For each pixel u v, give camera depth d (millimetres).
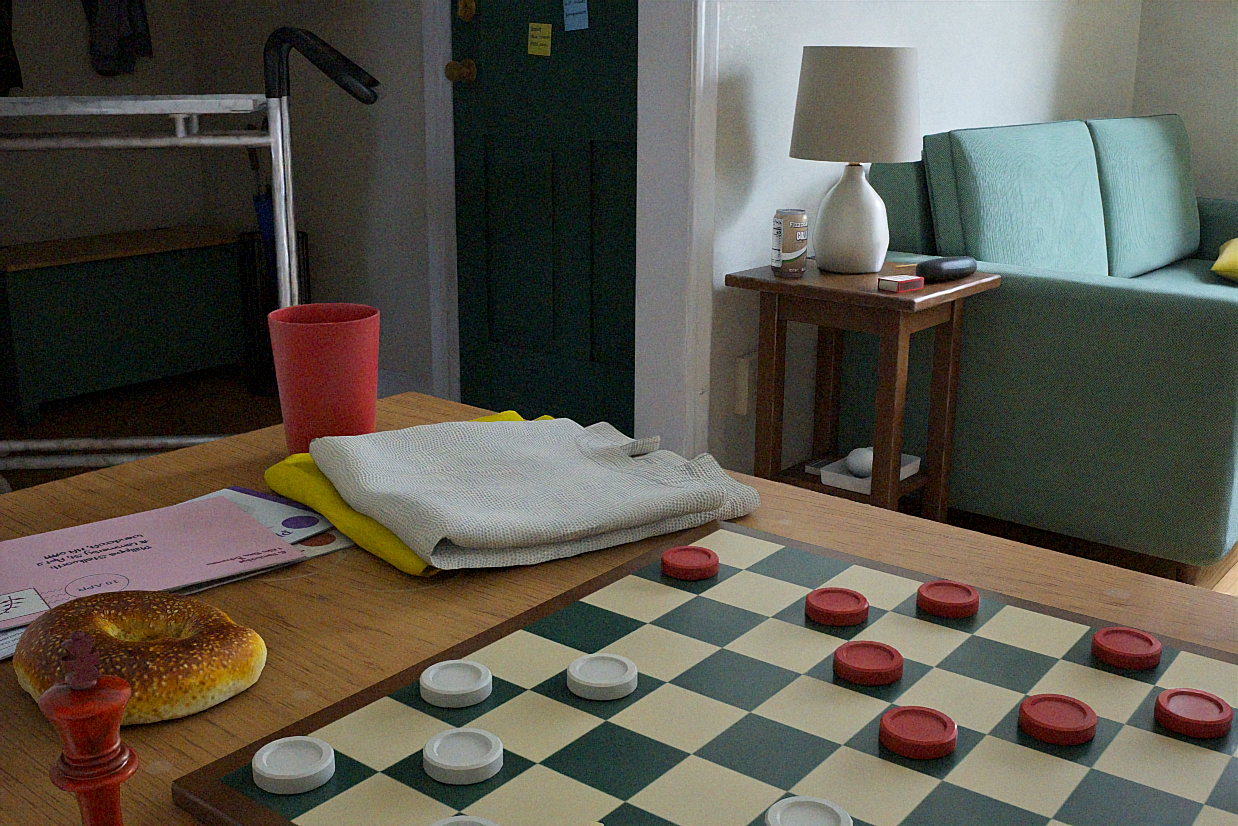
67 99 2413
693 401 2451
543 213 3277
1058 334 2403
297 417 839
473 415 978
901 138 2314
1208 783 464
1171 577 2536
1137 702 524
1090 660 562
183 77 4113
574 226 3211
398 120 3548
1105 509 2412
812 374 2799
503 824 440
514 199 3333
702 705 523
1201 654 567
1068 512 2462
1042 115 3530
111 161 3975
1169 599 648
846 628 594
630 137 3039
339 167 3756
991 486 2557
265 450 888
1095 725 496
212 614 571
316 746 475
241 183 4093
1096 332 2355
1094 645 565
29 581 646
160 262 3756
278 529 728
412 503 680
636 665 557
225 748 504
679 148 2332
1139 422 2336
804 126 2355
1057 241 2896
